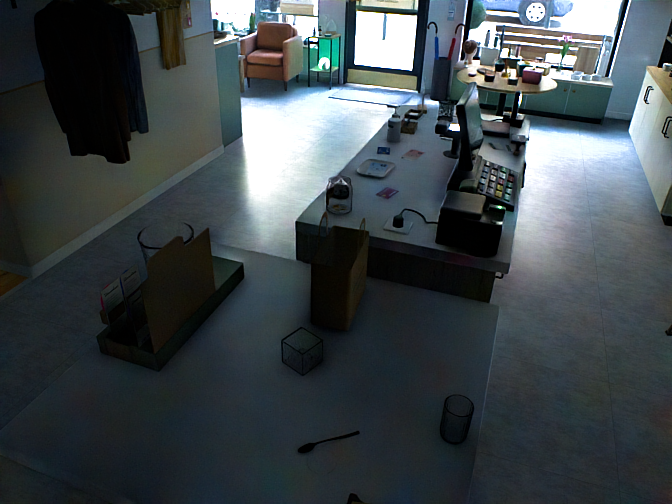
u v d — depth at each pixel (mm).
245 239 3429
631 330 2731
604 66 5755
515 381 2402
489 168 2074
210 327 1528
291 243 3401
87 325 2657
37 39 2610
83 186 3222
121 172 3522
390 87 6728
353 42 6608
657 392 2355
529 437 2132
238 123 4983
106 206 3451
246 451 1169
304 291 1691
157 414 1250
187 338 1474
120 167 3503
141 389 1316
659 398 2324
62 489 1874
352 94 6464
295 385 1344
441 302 1659
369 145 2397
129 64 2684
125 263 3152
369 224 1758
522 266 3237
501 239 1696
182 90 3972
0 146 2622
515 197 1920
